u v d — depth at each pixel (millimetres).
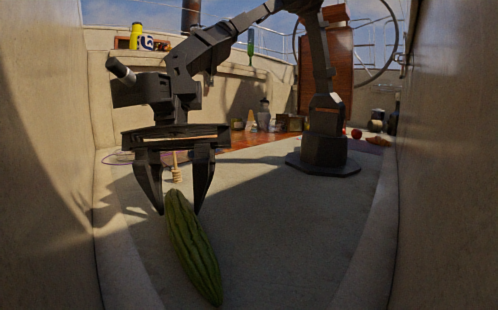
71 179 143
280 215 236
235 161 467
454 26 62
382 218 210
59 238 72
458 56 65
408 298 67
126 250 156
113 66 87
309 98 1044
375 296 104
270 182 342
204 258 129
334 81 904
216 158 492
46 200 70
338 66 863
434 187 98
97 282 108
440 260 54
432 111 135
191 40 217
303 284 129
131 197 266
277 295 120
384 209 231
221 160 475
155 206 205
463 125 63
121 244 163
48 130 94
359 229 193
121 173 365
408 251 110
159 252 161
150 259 150
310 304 109
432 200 95
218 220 224
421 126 187
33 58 62
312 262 153
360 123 1495
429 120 146
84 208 170
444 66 94
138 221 207
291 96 1977
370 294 107
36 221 52
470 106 54
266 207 256
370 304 98
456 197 59
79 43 261
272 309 108
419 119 206
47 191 75
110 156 497
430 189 107
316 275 137
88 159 319
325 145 388
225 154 532
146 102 119
